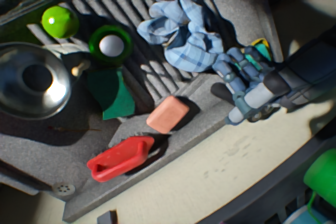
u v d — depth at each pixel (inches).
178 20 11.03
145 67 13.57
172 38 11.94
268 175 9.94
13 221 20.55
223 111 16.00
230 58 6.81
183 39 13.45
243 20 14.50
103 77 11.80
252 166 11.47
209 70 15.59
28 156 13.23
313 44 3.83
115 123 14.76
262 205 10.07
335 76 3.90
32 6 9.29
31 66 10.69
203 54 12.41
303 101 4.88
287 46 21.10
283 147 11.28
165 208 12.15
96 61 12.13
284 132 12.14
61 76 10.61
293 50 19.69
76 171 15.47
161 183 14.33
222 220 9.19
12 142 12.29
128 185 15.26
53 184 15.22
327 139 9.56
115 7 10.95
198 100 16.59
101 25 11.18
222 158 13.35
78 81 12.32
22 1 9.03
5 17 9.07
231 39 15.06
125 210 13.67
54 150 13.84
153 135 16.60
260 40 15.50
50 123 12.80
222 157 13.42
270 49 16.59
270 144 12.04
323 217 13.27
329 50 3.58
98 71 11.55
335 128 9.77
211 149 14.66
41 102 10.77
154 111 15.00
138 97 14.55
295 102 5.03
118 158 14.72
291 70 4.21
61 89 10.91
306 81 4.13
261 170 10.88
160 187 14.03
